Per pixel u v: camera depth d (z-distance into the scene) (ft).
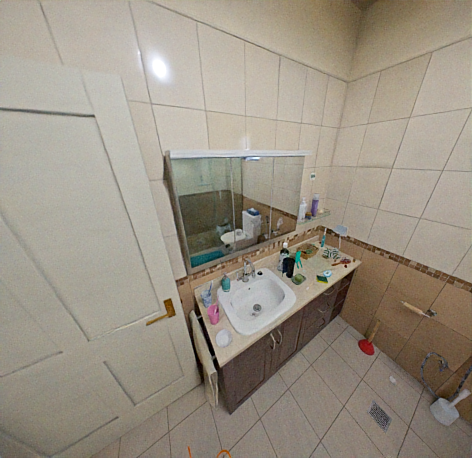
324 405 3.948
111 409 3.202
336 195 5.159
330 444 3.415
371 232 4.520
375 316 4.938
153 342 3.136
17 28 1.537
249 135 3.203
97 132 1.760
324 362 4.766
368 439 3.466
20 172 1.593
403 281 4.130
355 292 5.329
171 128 2.465
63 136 1.649
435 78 3.012
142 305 2.746
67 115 1.614
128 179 2.005
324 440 3.464
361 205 4.595
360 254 4.916
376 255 4.539
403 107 3.451
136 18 1.912
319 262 4.877
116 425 3.361
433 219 3.433
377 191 4.186
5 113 1.435
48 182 1.710
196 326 3.428
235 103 2.851
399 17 3.240
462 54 2.722
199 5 2.188
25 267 1.821
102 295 2.372
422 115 3.251
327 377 4.444
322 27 3.296
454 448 3.342
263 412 3.858
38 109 1.489
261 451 3.350
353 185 4.655
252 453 3.329
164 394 3.772
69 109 1.579
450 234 3.275
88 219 1.983
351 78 4.153
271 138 3.507
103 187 1.947
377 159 4.038
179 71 2.289
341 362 4.760
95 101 1.644
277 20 2.786
